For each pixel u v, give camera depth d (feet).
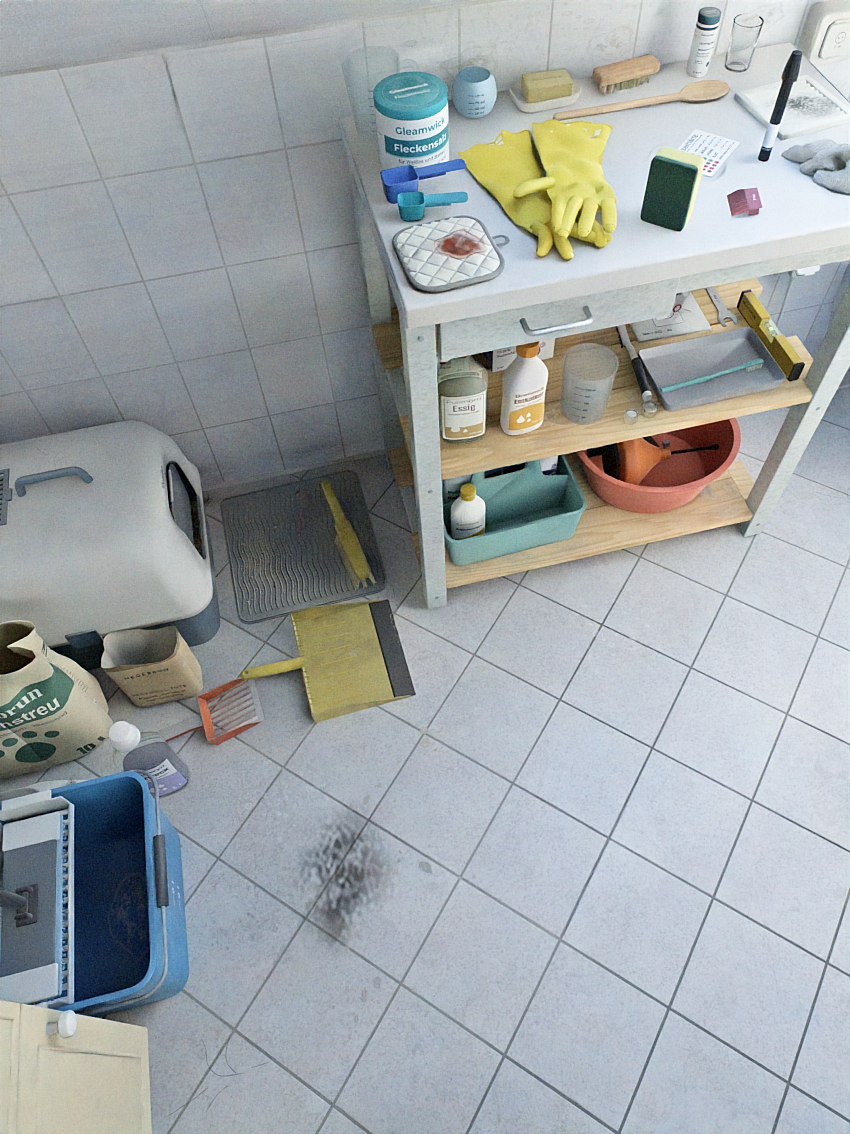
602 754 5.326
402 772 5.307
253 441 6.330
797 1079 4.339
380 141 4.004
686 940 4.716
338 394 6.136
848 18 4.515
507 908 4.844
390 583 6.088
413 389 4.082
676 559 6.117
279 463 6.605
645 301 3.987
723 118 4.283
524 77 4.350
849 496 6.376
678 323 5.285
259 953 4.755
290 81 4.246
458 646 5.790
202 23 3.464
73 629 5.226
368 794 5.236
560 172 3.888
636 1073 4.376
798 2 4.546
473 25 4.236
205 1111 4.350
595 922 4.783
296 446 6.489
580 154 4.027
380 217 3.927
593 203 3.718
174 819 5.192
